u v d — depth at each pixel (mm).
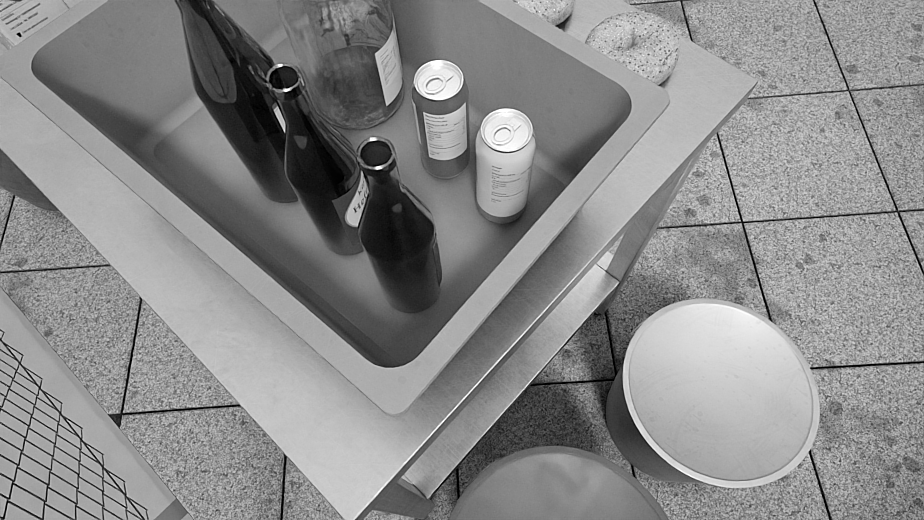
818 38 1866
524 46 616
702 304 1183
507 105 698
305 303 539
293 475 1400
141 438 1446
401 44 755
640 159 721
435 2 661
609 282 1300
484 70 683
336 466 590
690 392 1118
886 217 1617
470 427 1186
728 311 1178
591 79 587
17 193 1561
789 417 1095
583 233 684
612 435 1386
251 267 504
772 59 1840
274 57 796
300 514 1366
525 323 643
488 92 705
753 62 1839
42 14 650
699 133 733
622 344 1500
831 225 1613
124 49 669
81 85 655
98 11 630
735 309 1177
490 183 603
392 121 749
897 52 1834
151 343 1540
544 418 1433
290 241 686
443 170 684
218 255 509
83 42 634
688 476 1107
